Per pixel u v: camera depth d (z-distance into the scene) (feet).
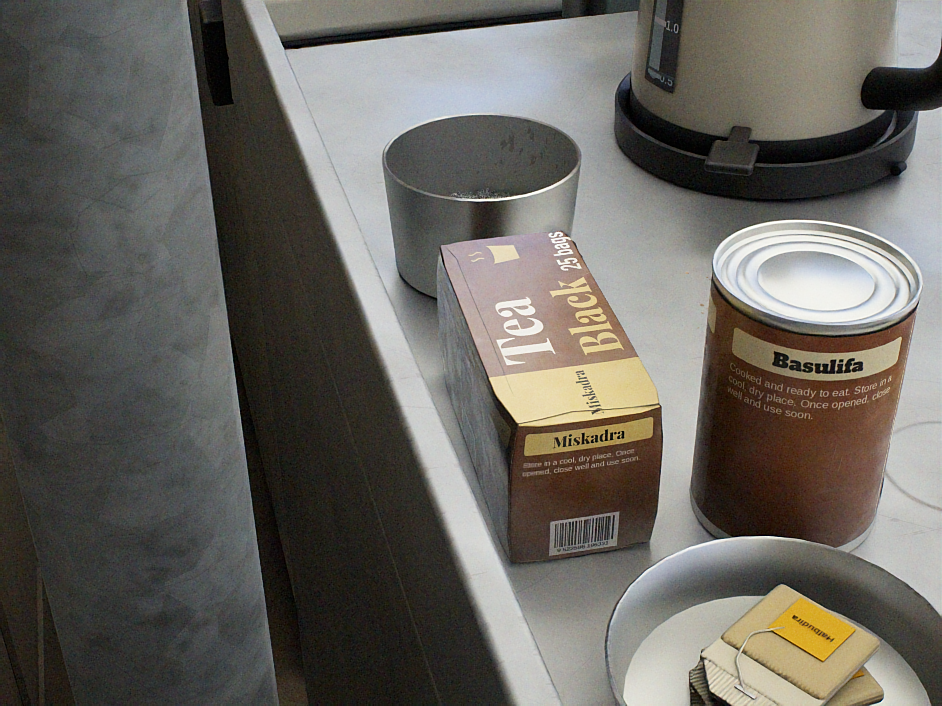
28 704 2.673
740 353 1.600
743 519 1.713
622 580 1.705
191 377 1.078
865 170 2.517
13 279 0.988
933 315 2.198
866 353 1.550
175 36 0.956
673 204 2.523
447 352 1.983
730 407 1.650
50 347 1.014
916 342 2.135
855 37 2.415
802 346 1.545
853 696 1.469
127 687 1.219
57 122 0.914
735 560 1.645
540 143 2.360
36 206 0.948
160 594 1.162
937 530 1.771
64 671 3.324
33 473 1.106
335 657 3.016
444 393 2.041
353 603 2.441
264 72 2.363
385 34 4.127
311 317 2.242
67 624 1.208
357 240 1.827
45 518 1.132
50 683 3.019
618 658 1.534
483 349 1.741
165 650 1.197
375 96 2.952
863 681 1.486
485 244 1.963
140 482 1.094
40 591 3.143
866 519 1.729
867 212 2.488
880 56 2.477
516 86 2.985
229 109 4.799
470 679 1.327
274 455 5.390
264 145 2.581
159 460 1.091
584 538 1.722
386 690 2.156
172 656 1.204
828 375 1.560
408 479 1.507
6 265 0.983
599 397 1.651
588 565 1.728
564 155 2.317
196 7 5.816
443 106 2.903
